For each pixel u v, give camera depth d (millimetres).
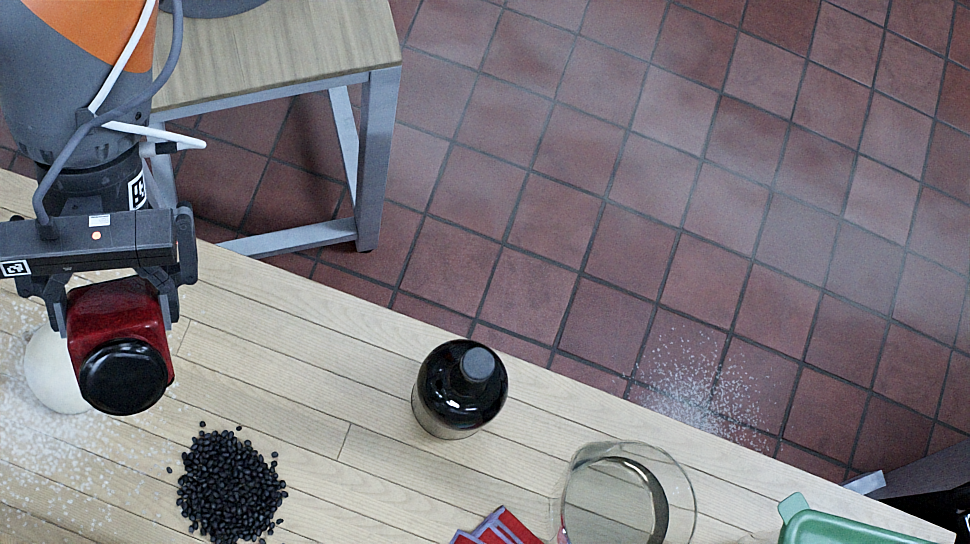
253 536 1209
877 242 2180
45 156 741
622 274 2172
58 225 740
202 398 1234
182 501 1214
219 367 1238
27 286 848
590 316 2161
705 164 2202
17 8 643
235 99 1348
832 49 2238
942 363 2146
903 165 2203
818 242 2180
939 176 2200
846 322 2158
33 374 1189
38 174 775
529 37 2238
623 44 2237
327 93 2112
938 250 2178
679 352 2151
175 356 1241
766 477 1219
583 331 2157
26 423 1231
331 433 1228
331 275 2175
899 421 2131
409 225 2186
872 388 2141
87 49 675
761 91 2223
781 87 2225
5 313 1247
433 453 1225
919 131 2213
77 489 1221
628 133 2212
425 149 2207
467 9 2248
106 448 1227
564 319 2162
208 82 1321
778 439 2129
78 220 741
